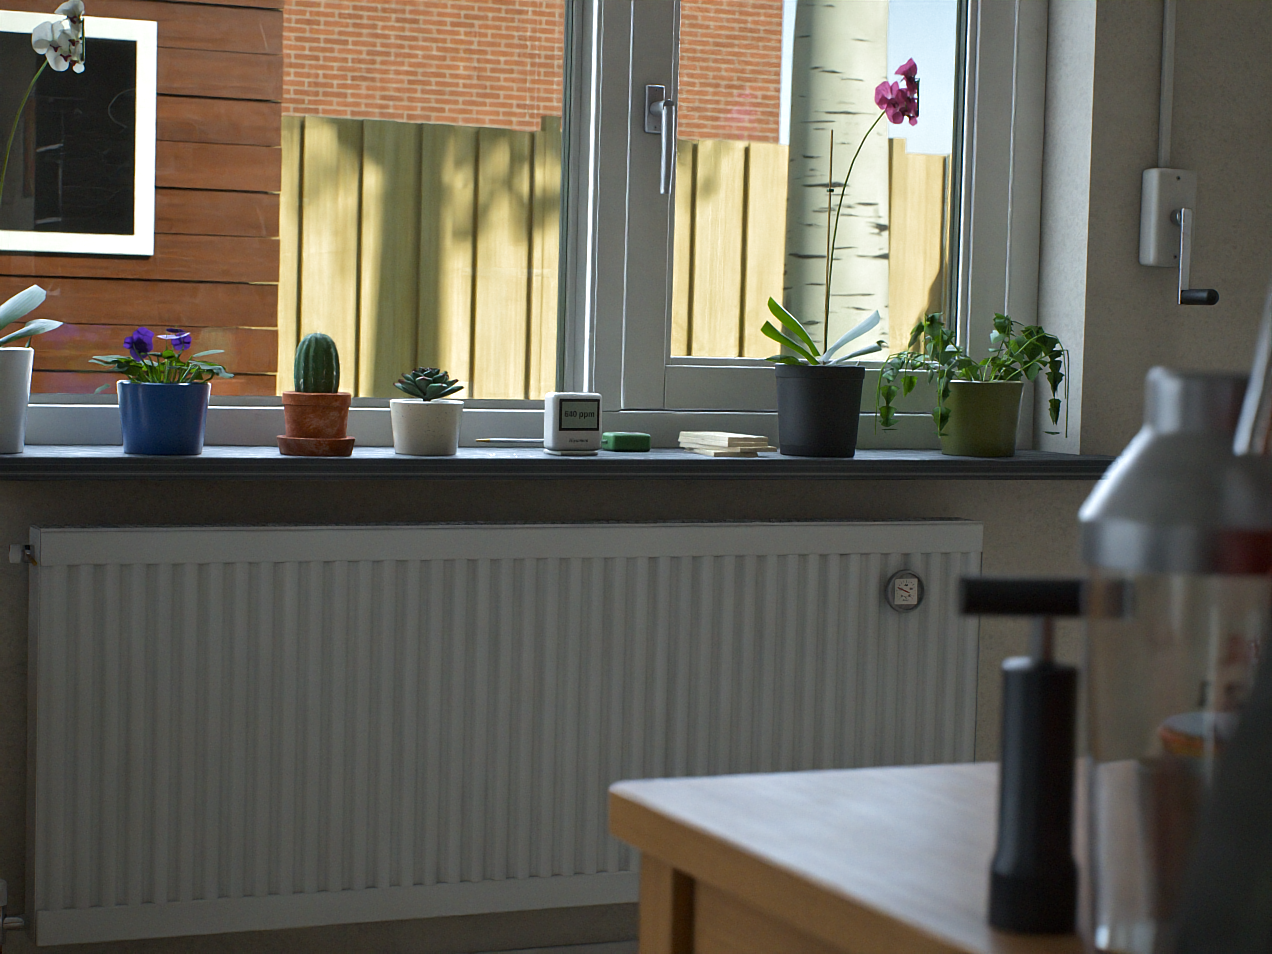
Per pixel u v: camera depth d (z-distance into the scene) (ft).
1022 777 3.268
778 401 11.963
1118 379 12.848
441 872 11.171
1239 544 2.928
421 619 11.055
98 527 10.554
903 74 11.857
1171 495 2.961
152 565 10.560
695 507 11.938
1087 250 12.722
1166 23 12.779
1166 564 2.945
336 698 10.905
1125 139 12.769
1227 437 2.993
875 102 11.846
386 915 11.060
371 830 11.027
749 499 12.050
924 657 12.089
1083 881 3.597
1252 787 1.307
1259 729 1.320
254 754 10.788
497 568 11.182
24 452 10.484
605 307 12.149
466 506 11.475
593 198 12.088
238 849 10.774
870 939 3.420
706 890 4.099
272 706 10.805
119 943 10.964
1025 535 12.686
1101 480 12.847
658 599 11.493
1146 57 12.787
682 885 4.140
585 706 11.396
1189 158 12.933
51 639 10.402
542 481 11.616
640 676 11.480
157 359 10.579
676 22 12.230
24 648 10.715
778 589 11.753
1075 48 12.816
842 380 11.810
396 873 11.087
